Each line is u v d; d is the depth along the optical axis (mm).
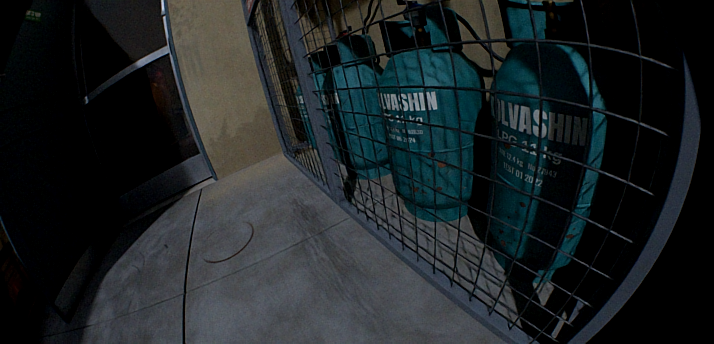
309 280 543
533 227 290
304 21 1368
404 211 710
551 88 204
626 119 67
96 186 895
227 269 625
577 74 170
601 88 148
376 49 1047
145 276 618
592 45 73
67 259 450
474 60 631
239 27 1183
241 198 1071
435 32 417
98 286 541
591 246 321
